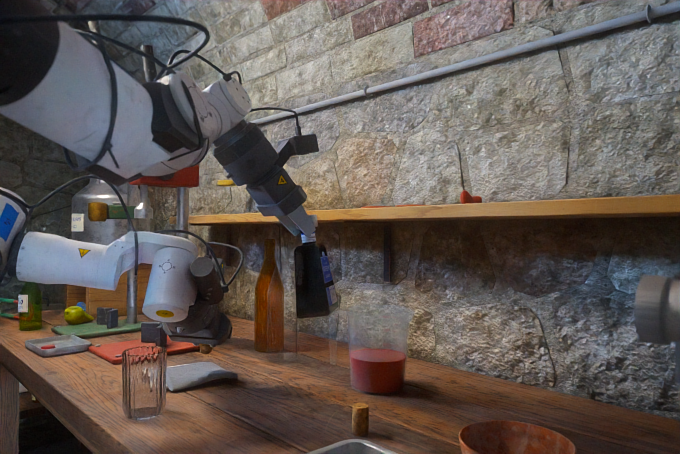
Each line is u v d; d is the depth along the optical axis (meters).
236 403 0.862
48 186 2.756
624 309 0.858
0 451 1.653
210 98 0.729
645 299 0.346
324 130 1.418
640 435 0.730
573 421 0.784
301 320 1.487
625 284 0.855
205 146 0.643
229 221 1.467
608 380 0.875
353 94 1.301
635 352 0.846
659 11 0.802
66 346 1.266
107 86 0.436
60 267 0.721
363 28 1.288
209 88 0.735
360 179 1.315
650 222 0.828
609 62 0.877
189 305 0.798
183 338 0.927
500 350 1.024
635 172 0.844
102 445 0.757
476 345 1.065
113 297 1.719
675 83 0.805
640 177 0.839
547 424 0.776
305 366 1.101
